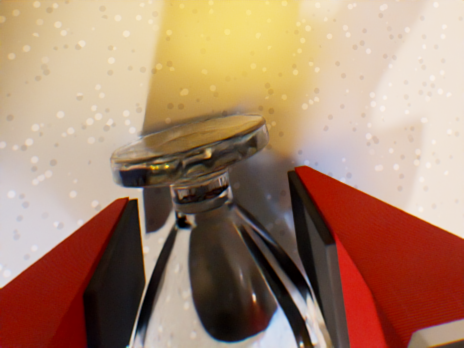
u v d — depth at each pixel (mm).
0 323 51
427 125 110
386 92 109
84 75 95
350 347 61
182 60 100
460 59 114
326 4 108
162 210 95
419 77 111
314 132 104
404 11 112
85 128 94
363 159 105
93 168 94
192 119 99
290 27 106
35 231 90
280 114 103
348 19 109
